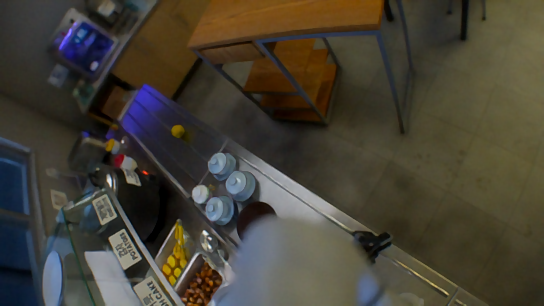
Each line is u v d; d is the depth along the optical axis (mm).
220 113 2583
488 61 1489
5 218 1003
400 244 1467
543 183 1132
